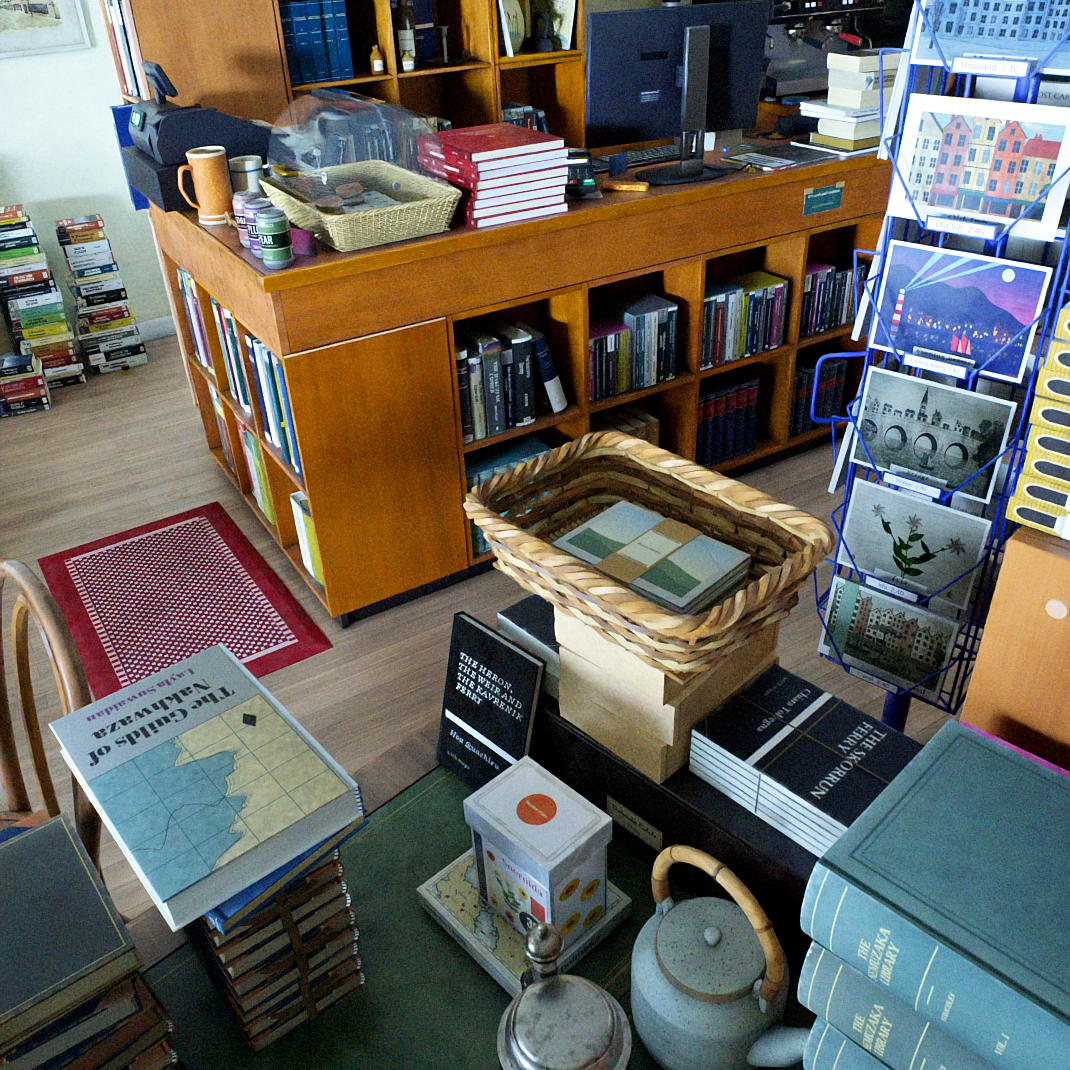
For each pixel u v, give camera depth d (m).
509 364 2.463
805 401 3.162
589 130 2.463
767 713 0.879
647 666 0.827
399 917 0.921
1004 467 1.322
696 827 0.866
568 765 0.994
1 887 0.706
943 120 1.032
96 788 0.739
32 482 3.296
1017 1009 0.483
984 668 0.822
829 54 2.720
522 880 0.823
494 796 0.842
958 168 1.037
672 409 2.951
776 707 0.885
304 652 2.468
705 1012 0.732
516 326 2.566
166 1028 0.736
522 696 0.967
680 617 0.732
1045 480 0.744
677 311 2.683
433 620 2.570
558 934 0.660
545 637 0.981
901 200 1.087
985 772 0.608
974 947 0.506
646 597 0.830
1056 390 0.707
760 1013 0.736
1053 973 0.491
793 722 0.868
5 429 3.662
